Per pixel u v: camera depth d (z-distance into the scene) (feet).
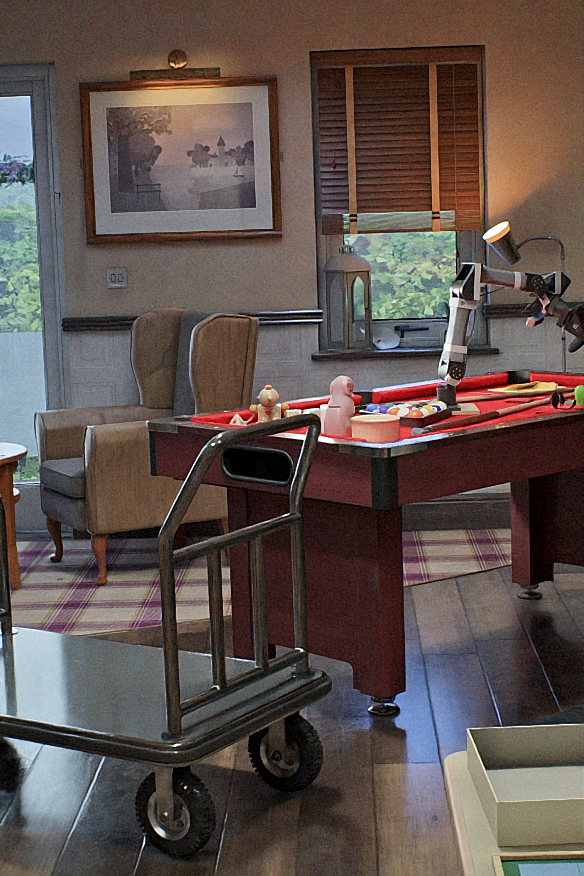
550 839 5.751
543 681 16.112
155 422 16.197
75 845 12.301
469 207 23.278
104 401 23.664
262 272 23.337
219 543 12.039
